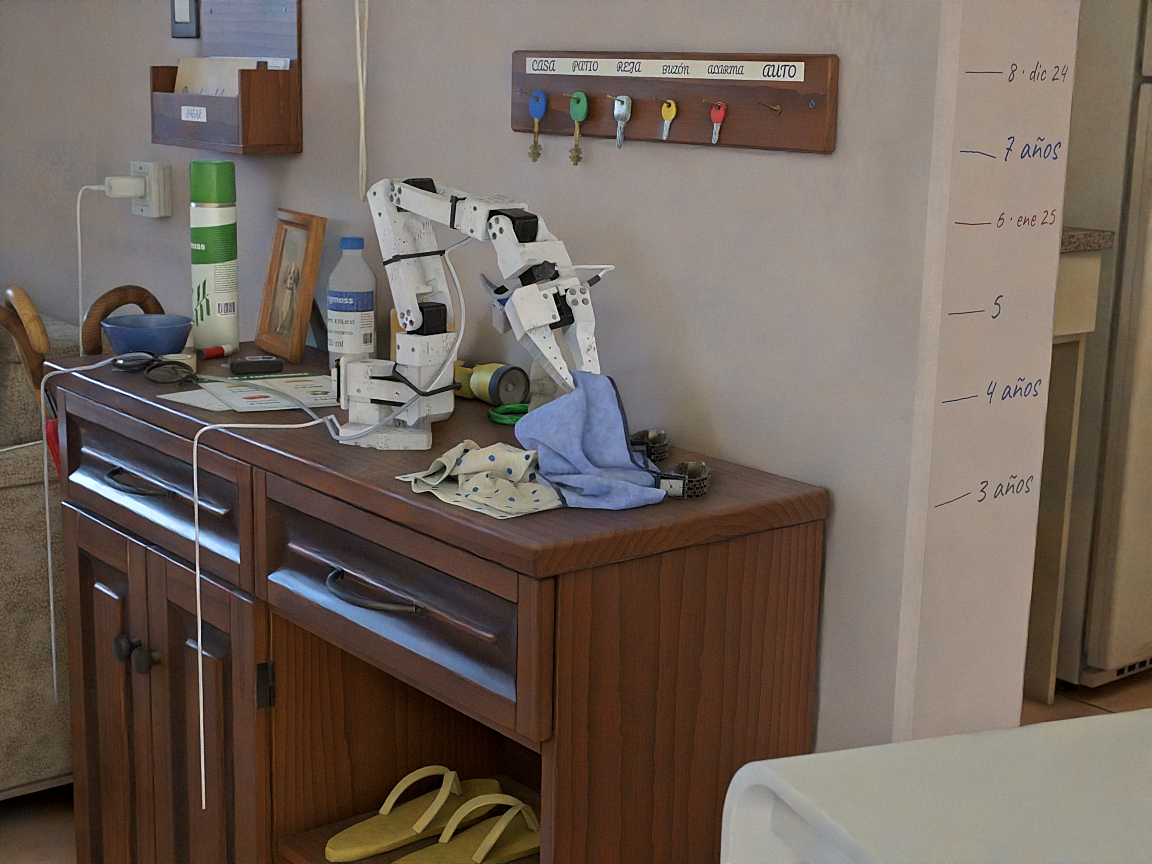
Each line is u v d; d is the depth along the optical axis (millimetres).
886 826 654
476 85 1873
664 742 1439
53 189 2843
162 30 2458
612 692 1390
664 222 1657
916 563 1462
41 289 2936
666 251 1659
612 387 1467
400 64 1986
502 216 1488
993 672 1559
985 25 1386
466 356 1949
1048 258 1497
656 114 1624
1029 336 1500
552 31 1758
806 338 1525
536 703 1345
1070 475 3114
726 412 1619
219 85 2214
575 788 1383
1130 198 3016
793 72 1478
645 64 1627
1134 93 2998
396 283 1590
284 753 1764
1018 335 1490
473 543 1367
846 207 1470
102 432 1973
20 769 2461
